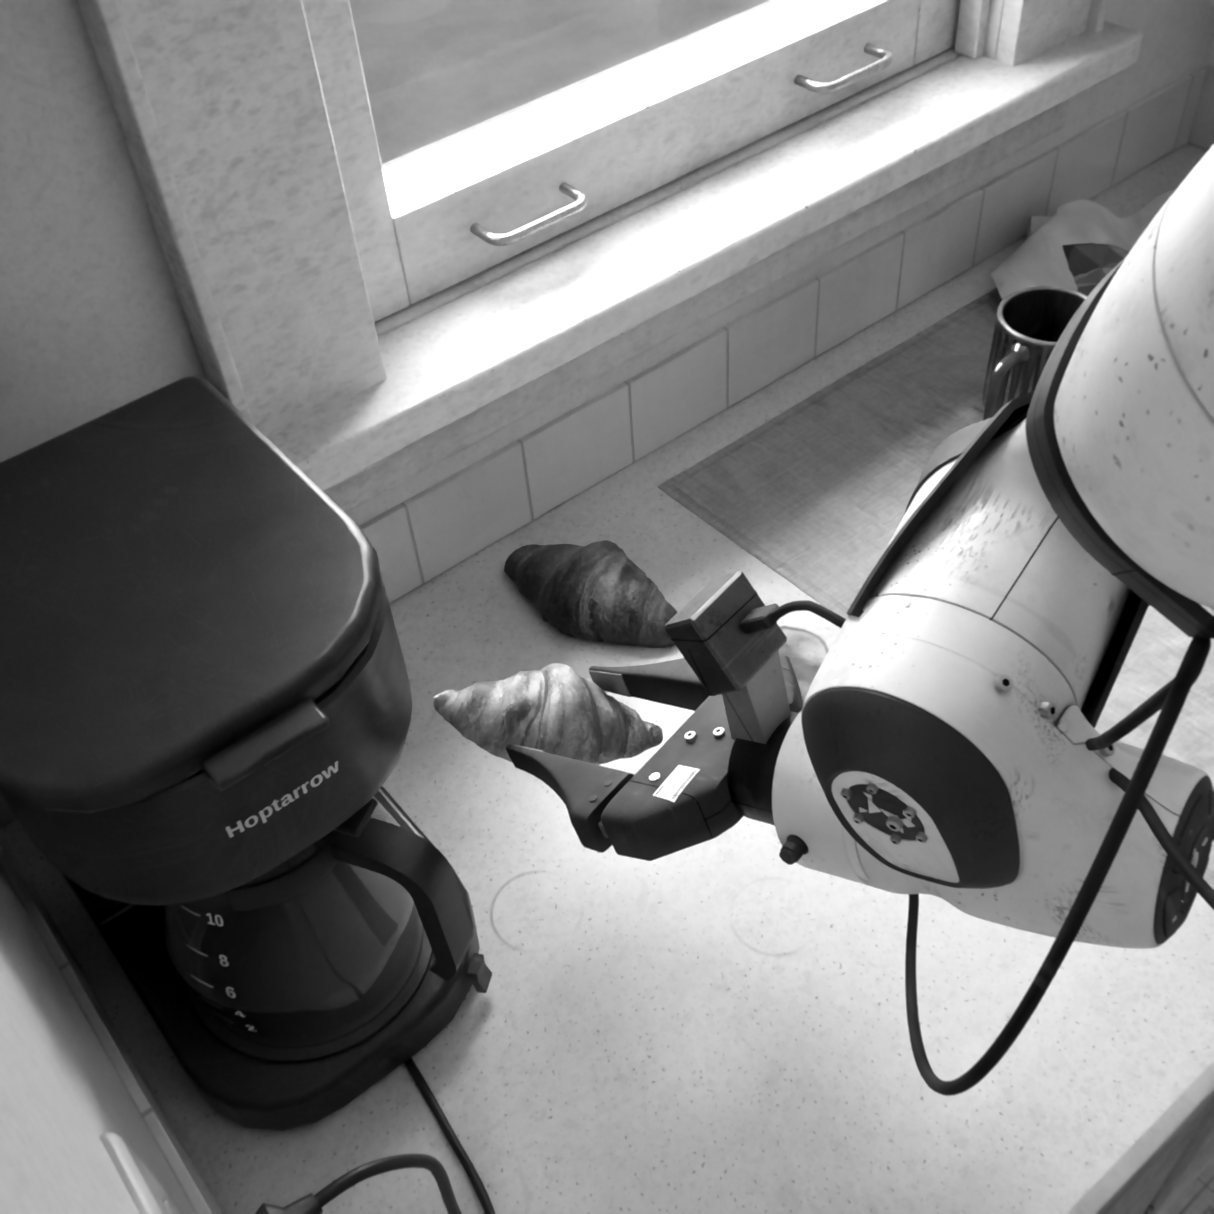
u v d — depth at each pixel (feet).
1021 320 3.633
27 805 1.791
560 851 2.843
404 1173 2.391
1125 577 1.156
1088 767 1.606
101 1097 1.748
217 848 1.864
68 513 2.060
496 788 2.971
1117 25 3.886
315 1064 2.402
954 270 4.213
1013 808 1.587
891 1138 2.372
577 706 2.492
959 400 3.802
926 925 2.659
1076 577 1.639
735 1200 2.317
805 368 3.965
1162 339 0.906
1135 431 0.950
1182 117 4.596
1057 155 4.227
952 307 4.129
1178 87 4.469
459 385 2.898
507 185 3.096
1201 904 2.648
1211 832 1.735
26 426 2.517
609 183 3.293
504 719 2.476
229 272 2.537
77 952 2.756
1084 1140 2.346
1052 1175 2.308
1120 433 0.967
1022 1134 2.361
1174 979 2.542
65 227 2.357
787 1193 2.319
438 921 2.206
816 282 3.793
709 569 3.404
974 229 4.157
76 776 1.696
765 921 2.692
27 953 1.983
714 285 3.248
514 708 2.482
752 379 3.852
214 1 2.240
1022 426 1.658
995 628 1.588
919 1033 1.693
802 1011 2.551
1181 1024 2.480
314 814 1.947
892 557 1.687
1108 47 3.789
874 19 3.574
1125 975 2.555
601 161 3.237
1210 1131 3.931
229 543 1.985
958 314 4.095
